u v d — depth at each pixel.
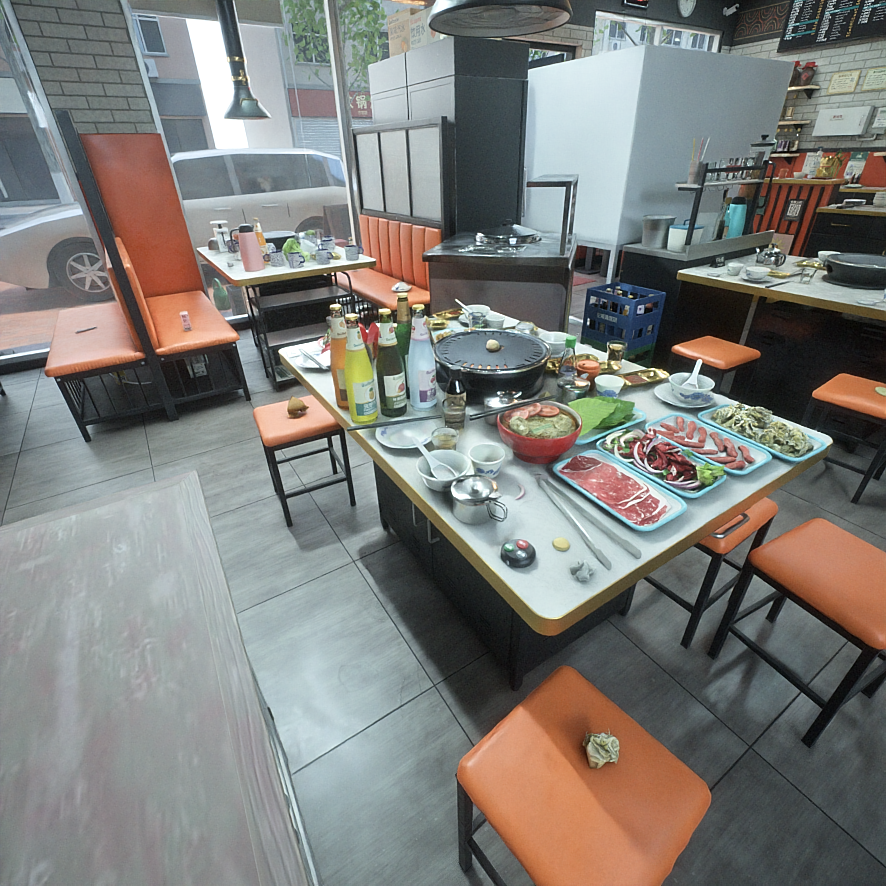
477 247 2.563
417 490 0.981
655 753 0.826
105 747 0.433
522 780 0.792
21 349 4.042
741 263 2.786
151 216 3.481
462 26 1.095
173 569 0.620
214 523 2.046
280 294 3.187
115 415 2.693
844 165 5.484
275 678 1.430
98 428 2.804
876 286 2.211
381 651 1.499
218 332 2.855
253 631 1.574
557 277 2.310
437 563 1.576
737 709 1.318
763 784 1.162
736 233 2.920
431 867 1.042
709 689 1.368
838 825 1.090
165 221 3.539
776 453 1.034
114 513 0.722
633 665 1.438
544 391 1.369
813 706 1.320
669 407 1.266
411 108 3.376
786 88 3.387
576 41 4.959
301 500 2.168
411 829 1.102
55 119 3.164
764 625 1.546
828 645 1.479
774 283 2.367
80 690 0.481
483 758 0.826
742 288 2.383
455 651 1.493
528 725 0.869
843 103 5.421
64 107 3.163
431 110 3.193
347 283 3.912
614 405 1.192
